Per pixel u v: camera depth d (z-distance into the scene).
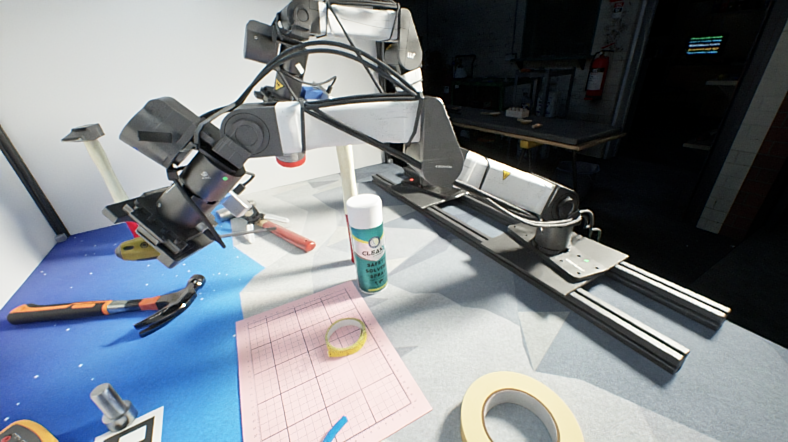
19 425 0.372
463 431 0.345
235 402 0.418
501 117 1.974
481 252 0.693
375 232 0.535
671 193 2.505
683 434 0.350
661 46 5.197
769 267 1.645
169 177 0.361
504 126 1.741
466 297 0.568
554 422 0.346
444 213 0.810
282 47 0.615
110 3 0.778
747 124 1.714
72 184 0.868
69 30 0.760
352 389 0.421
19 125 0.777
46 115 0.794
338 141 0.396
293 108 0.361
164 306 0.577
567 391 0.402
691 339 0.459
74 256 0.795
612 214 2.262
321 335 0.508
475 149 4.014
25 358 0.508
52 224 0.863
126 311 0.580
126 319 0.575
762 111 1.654
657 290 0.521
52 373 0.479
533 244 0.621
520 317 0.518
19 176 0.796
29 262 0.742
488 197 0.480
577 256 0.581
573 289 0.518
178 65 0.887
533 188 0.514
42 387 0.458
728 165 1.824
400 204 0.948
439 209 0.832
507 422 0.373
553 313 0.521
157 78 0.874
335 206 0.966
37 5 0.722
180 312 0.562
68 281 0.697
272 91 0.670
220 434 0.382
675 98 5.588
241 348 0.495
